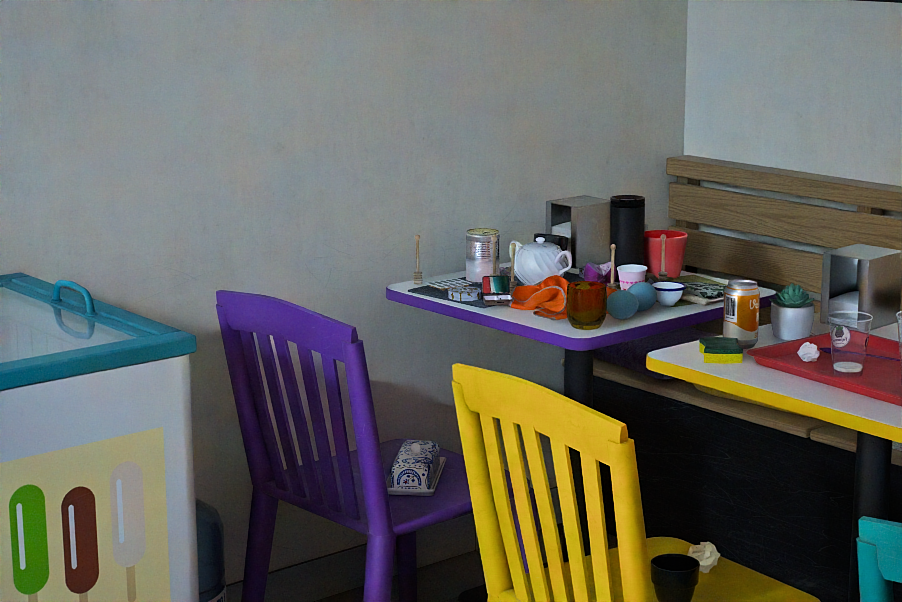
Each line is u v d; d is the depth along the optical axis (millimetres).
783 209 4066
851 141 3983
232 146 3502
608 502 4186
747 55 4187
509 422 2621
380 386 3874
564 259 3625
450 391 4017
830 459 3624
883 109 3901
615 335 3292
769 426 3702
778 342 3204
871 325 3288
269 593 3760
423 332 3929
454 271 3958
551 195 4119
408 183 3823
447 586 3935
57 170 3255
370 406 3019
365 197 3750
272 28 3515
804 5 4030
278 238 3618
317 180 3658
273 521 3386
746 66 4195
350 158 3705
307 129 3617
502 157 3993
